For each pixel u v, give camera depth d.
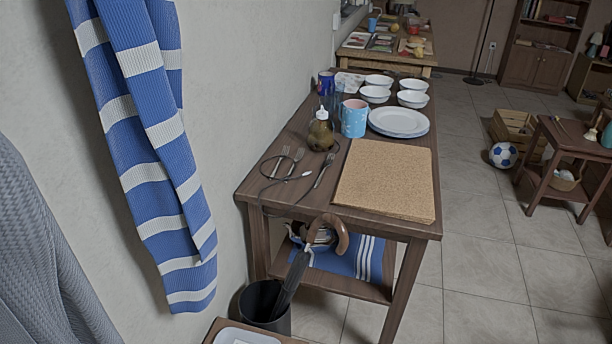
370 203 0.948
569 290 1.659
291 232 1.273
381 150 1.191
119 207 0.570
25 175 0.248
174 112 0.465
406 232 0.904
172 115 0.463
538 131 2.168
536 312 1.559
